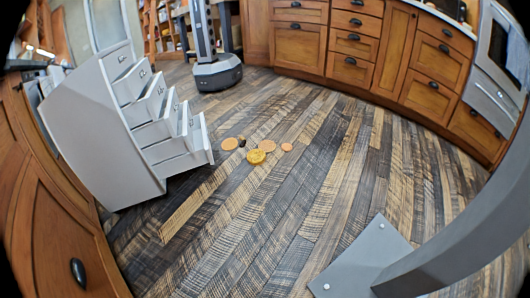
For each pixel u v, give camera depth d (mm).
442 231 245
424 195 677
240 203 731
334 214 675
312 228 641
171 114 585
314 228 640
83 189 499
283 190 771
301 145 969
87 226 361
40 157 187
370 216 649
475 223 124
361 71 1178
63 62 1060
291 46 1397
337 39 1133
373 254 525
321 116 1167
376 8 794
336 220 656
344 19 990
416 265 262
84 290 151
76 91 275
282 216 685
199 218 680
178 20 1952
